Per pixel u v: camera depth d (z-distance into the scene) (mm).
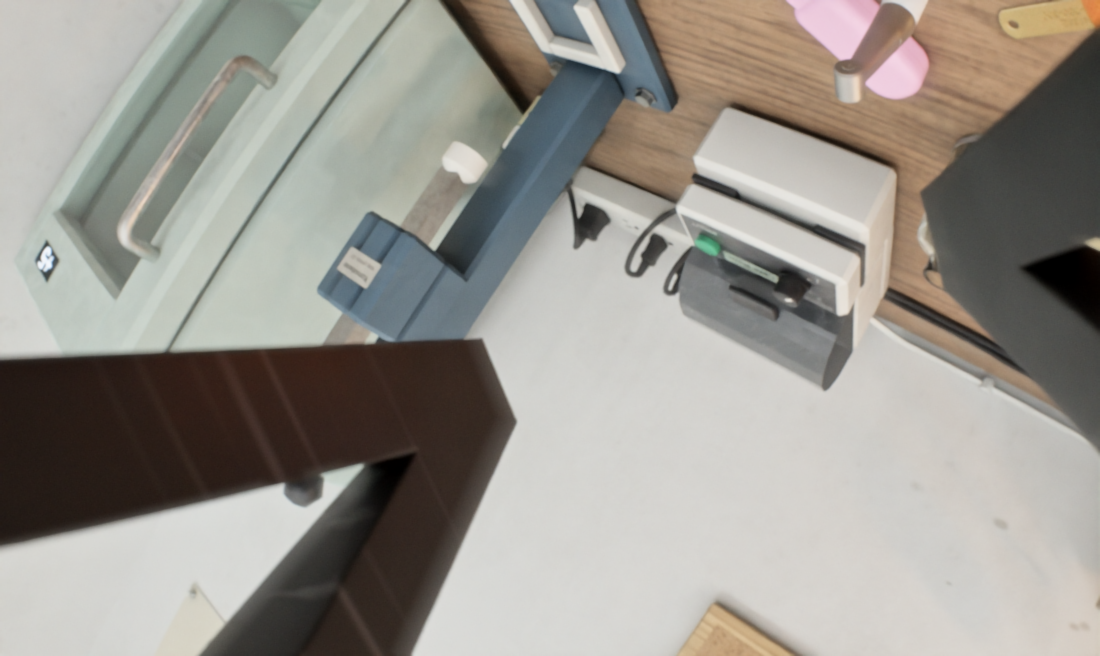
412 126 562
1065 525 491
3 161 576
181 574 871
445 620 699
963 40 263
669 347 707
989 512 526
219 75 442
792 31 339
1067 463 508
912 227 436
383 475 58
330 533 54
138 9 619
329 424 51
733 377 669
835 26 286
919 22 272
